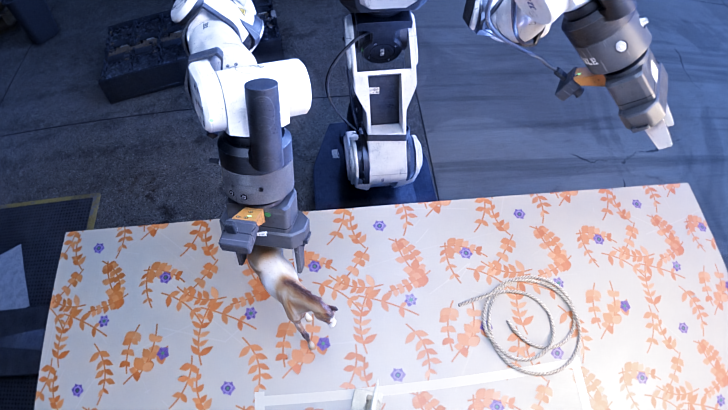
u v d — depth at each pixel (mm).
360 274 855
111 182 1909
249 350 778
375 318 812
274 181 515
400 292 837
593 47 458
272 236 572
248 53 532
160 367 756
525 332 798
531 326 804
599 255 878
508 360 767
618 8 403
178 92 2193
